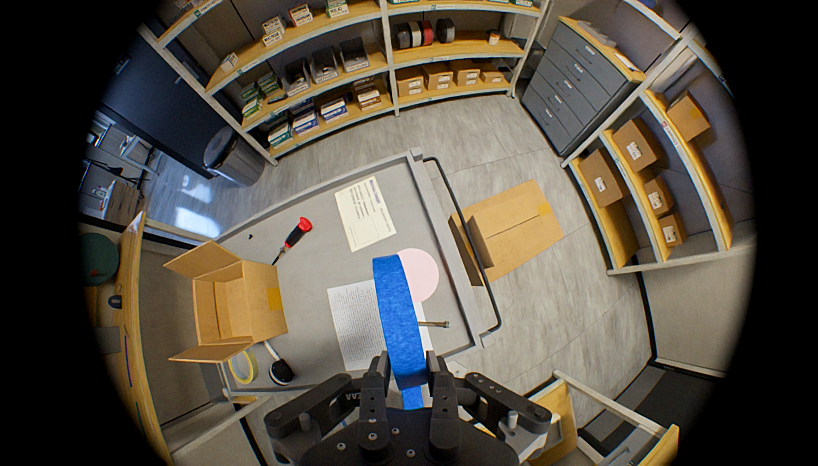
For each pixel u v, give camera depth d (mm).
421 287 352
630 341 976
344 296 380
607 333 1025
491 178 1374
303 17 655
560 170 1399
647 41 455
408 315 124
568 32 731
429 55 1067
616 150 843
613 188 972
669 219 624
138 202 1493
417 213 424
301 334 357
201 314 271
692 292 585
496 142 1463
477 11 1053
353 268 395
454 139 1469
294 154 1480
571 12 808
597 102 825
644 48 499
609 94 716
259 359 334
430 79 1330
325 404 71
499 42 1160
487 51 1101
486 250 673
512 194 880
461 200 1331
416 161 451
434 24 1133
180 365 606
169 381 478
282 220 426
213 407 650
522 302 1142
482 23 1170
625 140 775
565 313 1102
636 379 835
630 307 1059
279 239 414
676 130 428
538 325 1094
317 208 432
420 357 117
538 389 964
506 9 764
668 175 698
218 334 298
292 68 1009
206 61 641
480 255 751
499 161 1414
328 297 379
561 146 1316
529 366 1020
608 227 1116
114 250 340
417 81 1320
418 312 371
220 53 665
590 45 654
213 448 479
